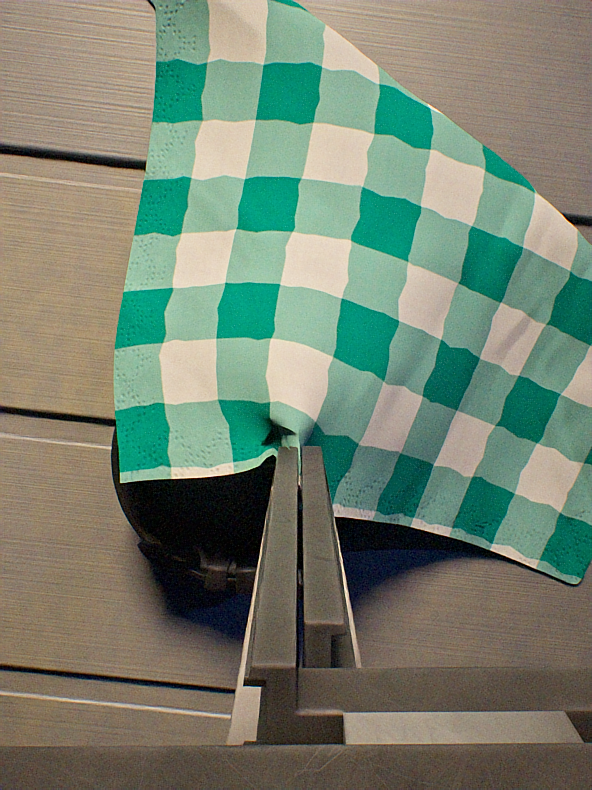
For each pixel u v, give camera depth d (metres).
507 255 0.178
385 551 0.195
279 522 0.092
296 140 0.172
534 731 0.056
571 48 0.194
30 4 0.190
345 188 0.167
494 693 0.061
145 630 0.194
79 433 0.195
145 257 0.177
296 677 0.062
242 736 0.105
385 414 0.158
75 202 0.192
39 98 0.191
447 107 0.194
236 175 0.174
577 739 0.055
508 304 0.181
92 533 0.193
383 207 0.167
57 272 0.192
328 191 0.167
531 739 0.055
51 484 0.193
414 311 0.165
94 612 0.194
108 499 0.193
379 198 0.167
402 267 0.165
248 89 0.176
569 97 0.194
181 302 0.168
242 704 0.108
